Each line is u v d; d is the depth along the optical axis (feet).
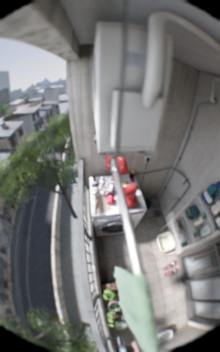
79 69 2.451
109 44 0.672
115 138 1.358
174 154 5.310
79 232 2.765
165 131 4.356
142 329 0.211
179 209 5.245
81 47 1.902
